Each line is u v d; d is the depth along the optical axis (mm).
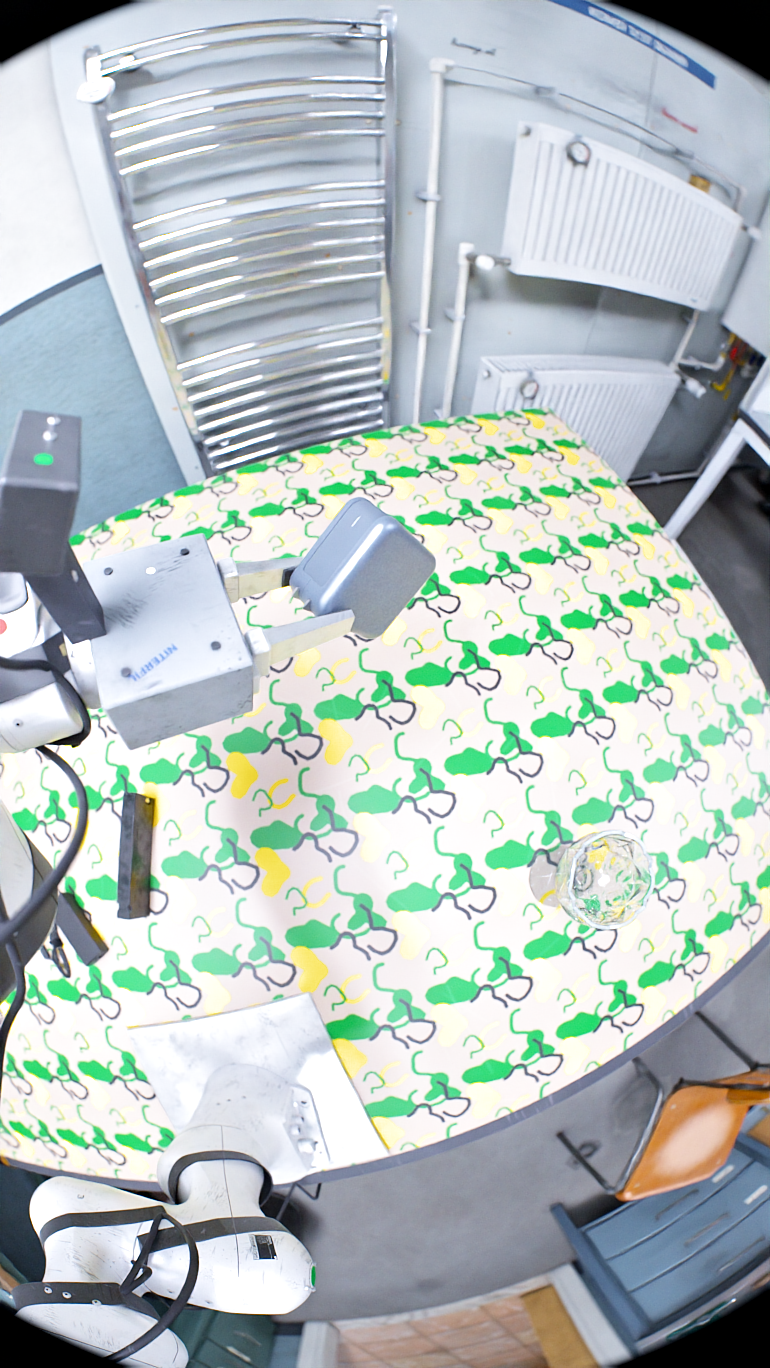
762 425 819
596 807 589
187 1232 103
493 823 585
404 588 334
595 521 805
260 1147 289
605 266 628
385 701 657
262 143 303
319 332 715
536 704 653
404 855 571
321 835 582
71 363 618
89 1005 466
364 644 694
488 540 777
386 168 400
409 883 556
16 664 157
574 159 347
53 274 422
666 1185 406
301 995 486
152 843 573
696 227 466
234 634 245
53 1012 452
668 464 1724
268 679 672
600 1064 431
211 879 556
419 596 728
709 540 1734
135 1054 441
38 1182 514
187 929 527
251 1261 103
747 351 990
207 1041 452
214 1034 457
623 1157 738
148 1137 375
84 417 750
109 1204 123
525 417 946
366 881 558
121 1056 436
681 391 1250
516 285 774
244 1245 119
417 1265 563
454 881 556
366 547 280
